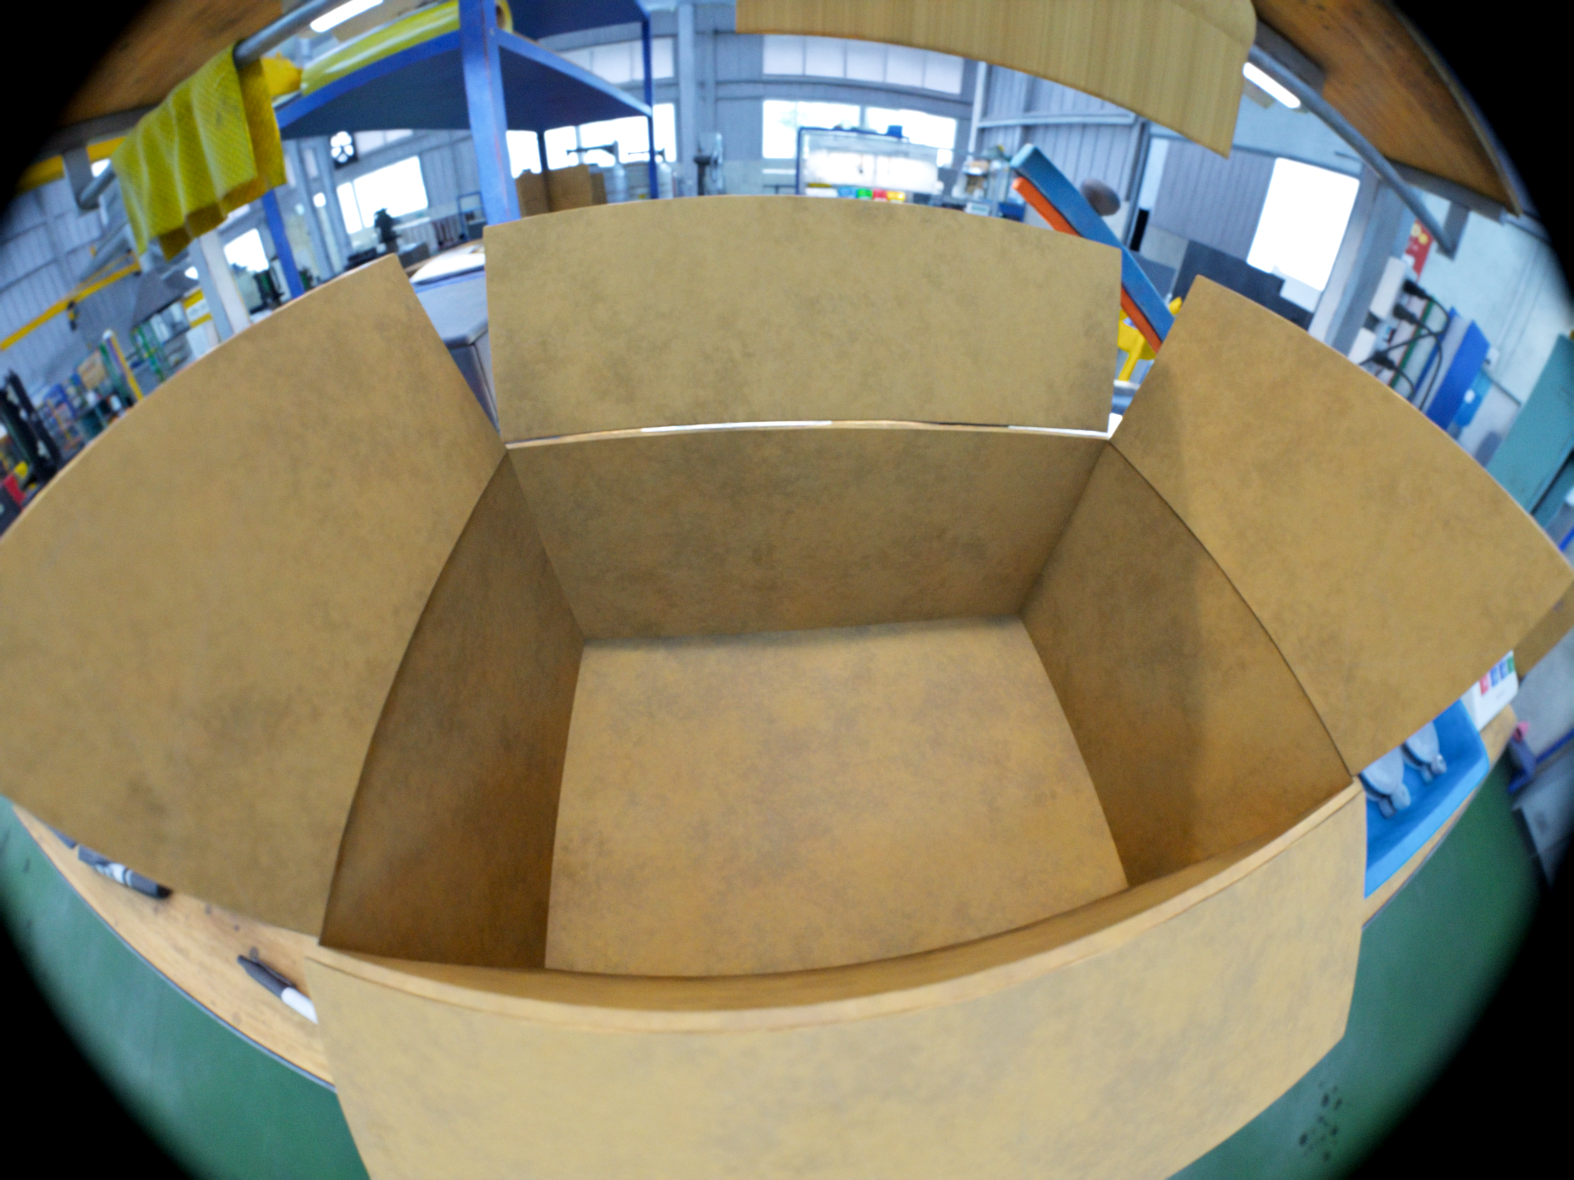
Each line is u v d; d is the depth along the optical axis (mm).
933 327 188
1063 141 4320
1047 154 4734
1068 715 251
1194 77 166
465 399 162
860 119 9742
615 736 248
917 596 288
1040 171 315
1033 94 4488
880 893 192
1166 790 167
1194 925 66
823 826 217
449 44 339
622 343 182
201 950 112
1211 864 102
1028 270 178
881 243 172
